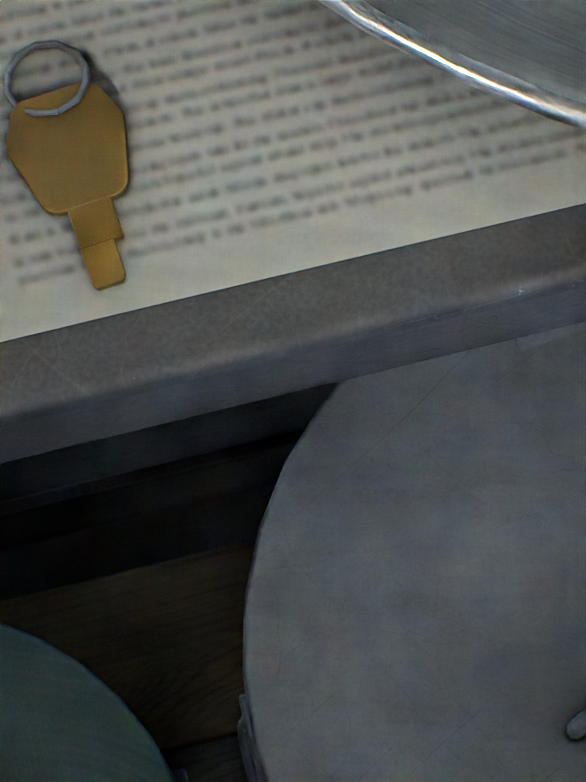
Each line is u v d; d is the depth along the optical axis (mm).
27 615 1573
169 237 405
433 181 408
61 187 406
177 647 1566
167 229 405
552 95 344
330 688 967
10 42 417
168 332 399
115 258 402
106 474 1596
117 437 1514
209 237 405
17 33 418
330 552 986
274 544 990
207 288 402
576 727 932
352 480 997
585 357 1012
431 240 405
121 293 401
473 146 410
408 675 965
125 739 1072
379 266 403
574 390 1005
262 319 400
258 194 407
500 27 384
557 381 1007
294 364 406
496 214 406
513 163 409
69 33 418
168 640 1567
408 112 413
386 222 406
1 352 398
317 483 998
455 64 346
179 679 1559
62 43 416
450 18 370
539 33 394
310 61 416
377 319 401
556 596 974
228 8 419
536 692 961
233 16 419
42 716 1072
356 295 402
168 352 398
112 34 418
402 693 963
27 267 403
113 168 407
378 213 406
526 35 387
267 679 971
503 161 409
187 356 398
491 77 345
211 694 1556
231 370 401
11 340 399
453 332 412
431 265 403
